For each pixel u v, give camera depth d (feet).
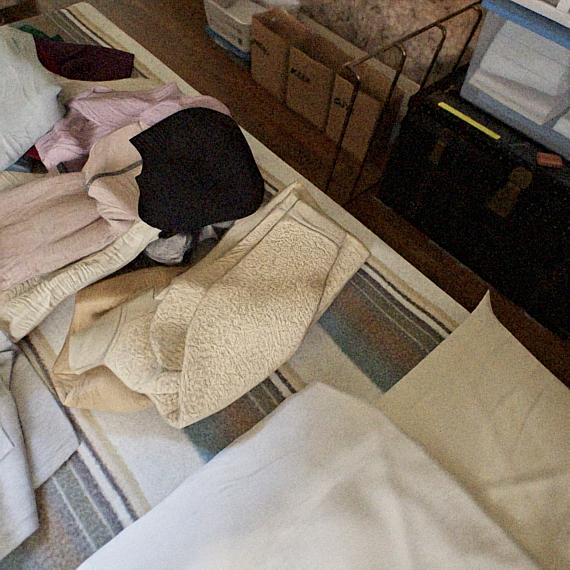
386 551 1.557
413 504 1.625
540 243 4.658
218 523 1.690
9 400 2.207
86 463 2.125
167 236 2.610
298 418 2.126
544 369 2.173
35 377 2.327
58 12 4.392
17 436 2.124
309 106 6.811
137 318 2.293
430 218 5.661
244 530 1.635
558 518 1.651
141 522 1.956
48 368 2.371
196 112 3.096
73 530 1.970
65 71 3.540
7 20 8.068
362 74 6.363
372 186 6.287
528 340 5.107
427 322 2.681
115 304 2.438
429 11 6.014
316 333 2.601
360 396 2.402
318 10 7.437
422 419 1.890
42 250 2.466
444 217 5.472
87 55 3.673
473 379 2.024
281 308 2.359
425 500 1.637
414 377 2.139
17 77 2.988
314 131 6.925
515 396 1.967
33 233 2.481
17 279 2.415
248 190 2.670
